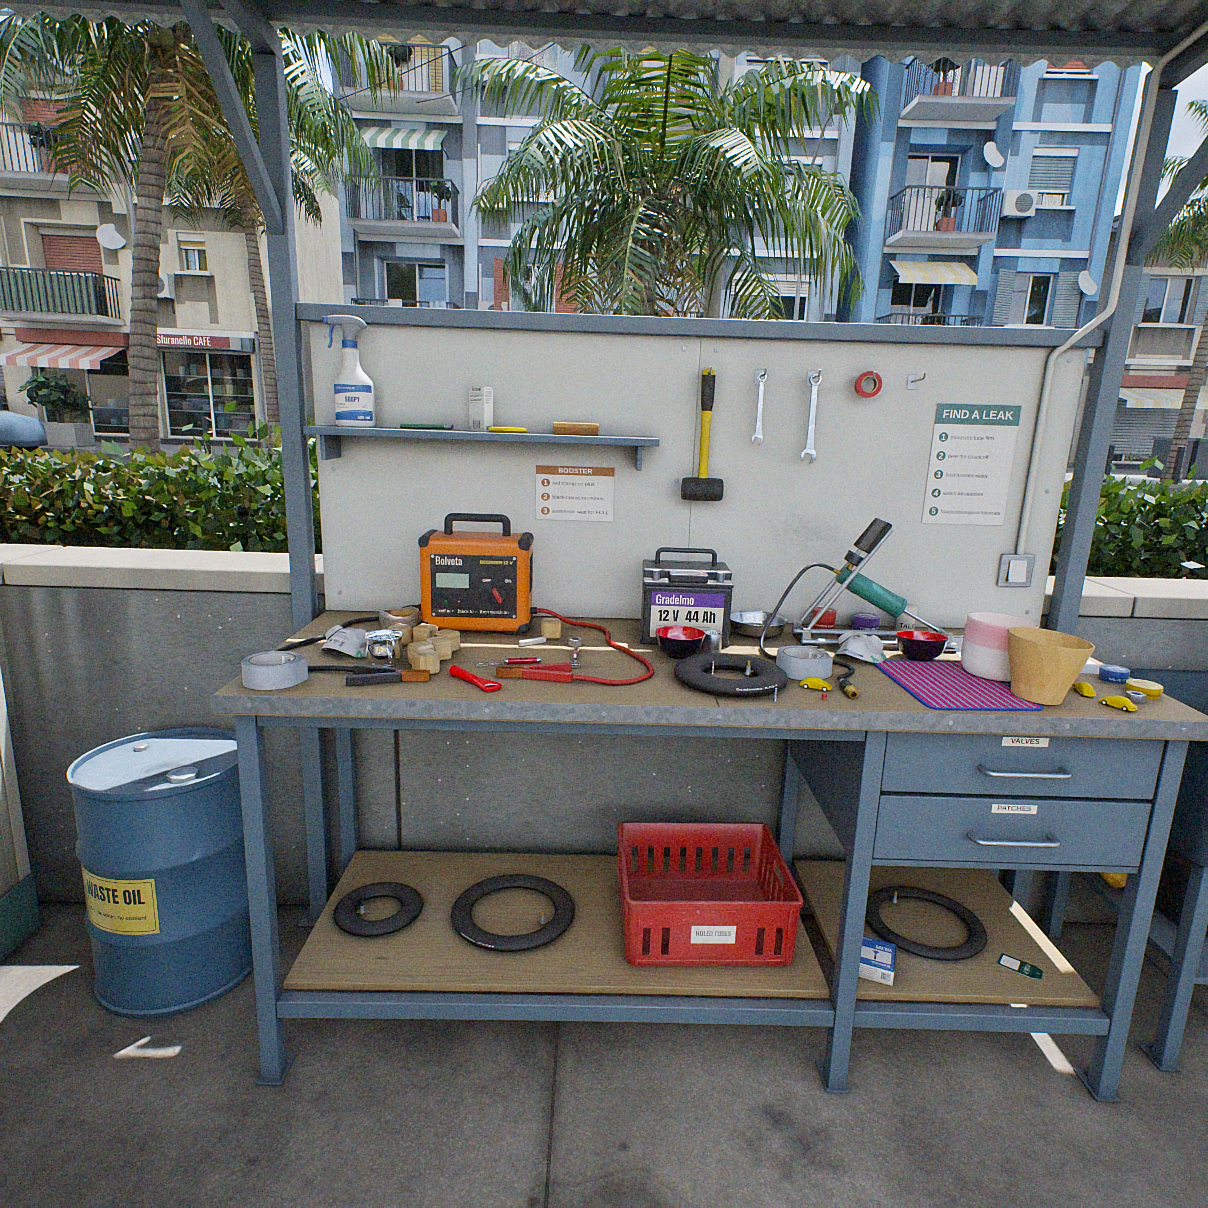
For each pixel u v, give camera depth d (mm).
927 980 1823
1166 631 2207
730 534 2095
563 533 2088
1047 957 1919
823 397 2016
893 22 1764
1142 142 1833
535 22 1742
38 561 2139
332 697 1513
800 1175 1590
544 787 2292
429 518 2074
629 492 2065
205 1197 1514
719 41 1779
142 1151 1601
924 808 1633
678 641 1774
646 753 2272
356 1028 1915
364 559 2097
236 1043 1864
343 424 1920
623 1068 1824
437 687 1583
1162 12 1731
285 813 2300
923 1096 1783
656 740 2263
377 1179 1554
